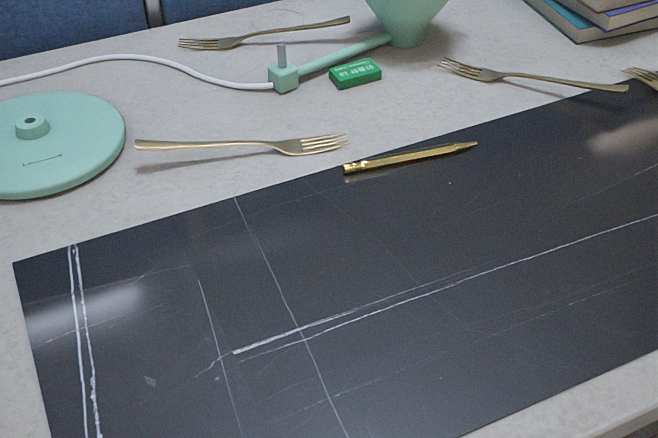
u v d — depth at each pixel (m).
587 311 0.584
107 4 0.921
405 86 0.830
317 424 0.511
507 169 0.715
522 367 0.545
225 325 0.576
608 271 0.615
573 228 0.654
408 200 0.683
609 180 0.702
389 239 0.645
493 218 0.664
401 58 0.875
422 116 0.787
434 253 0.632
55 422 0.514
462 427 0.508
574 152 0.734
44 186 0.684
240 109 0.799
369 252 0.634
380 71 0.833
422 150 0.722
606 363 0.547
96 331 0.573
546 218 0.664
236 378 0.540
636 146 0.740
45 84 0.840
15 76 0.853
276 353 0.556
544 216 0.665
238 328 0.574
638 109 0.788
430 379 0.538
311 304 0.591
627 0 0.870
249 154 0.741
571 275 0.612
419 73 0.850
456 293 0.599
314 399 0.526
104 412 0.520
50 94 0.787
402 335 0.568
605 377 0.541
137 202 0.688
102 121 0.750
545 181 0.702
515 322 0.576
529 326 0.573
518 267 0.619
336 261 0.626
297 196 0.689
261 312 0.586
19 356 0.559
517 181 0.702
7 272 0.624
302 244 0.642
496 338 0.565
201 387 0.534
